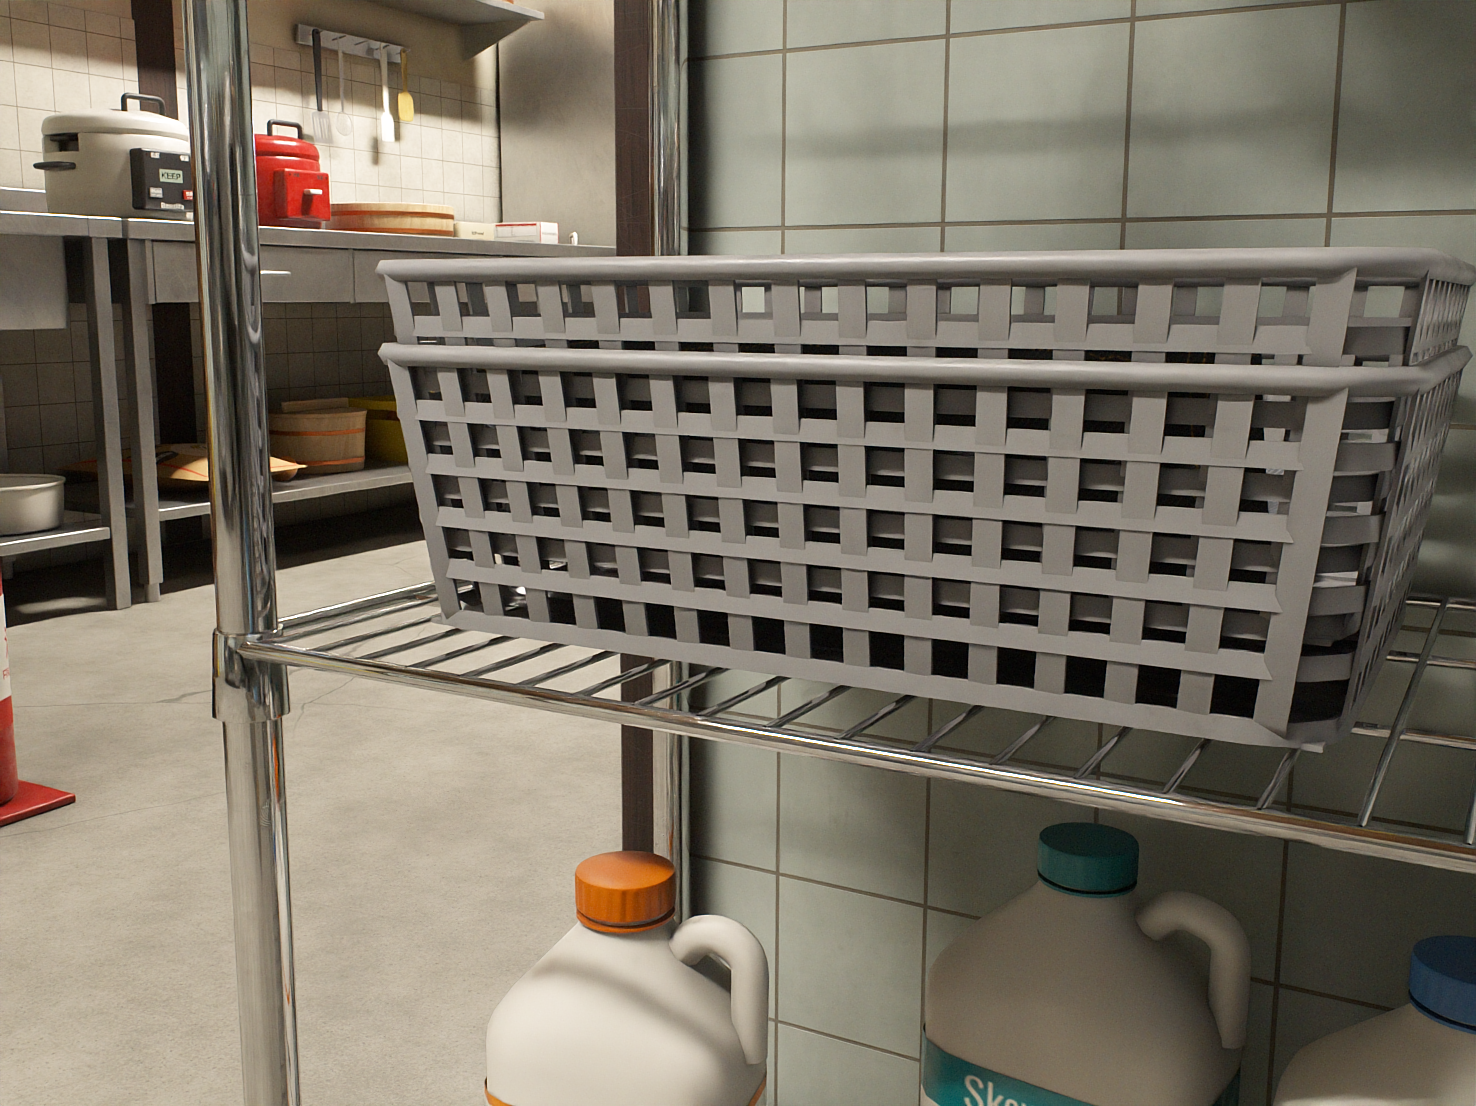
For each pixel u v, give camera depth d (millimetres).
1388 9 675
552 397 547
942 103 787
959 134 784
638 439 538
